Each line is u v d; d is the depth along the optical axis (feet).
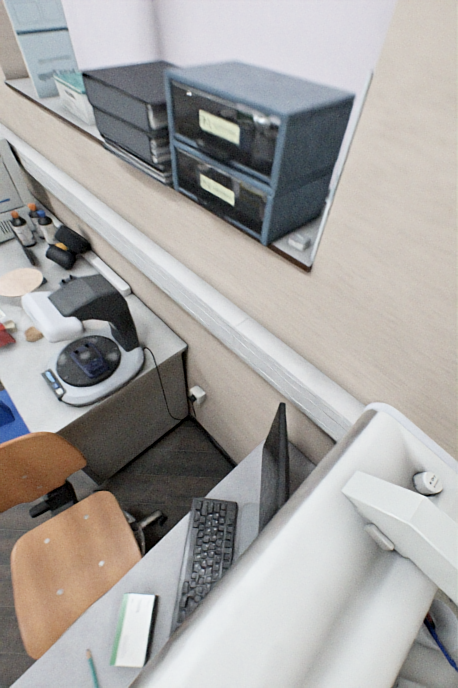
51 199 5.712
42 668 2.387
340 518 0.985
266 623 0.822
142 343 4.387
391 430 1.174
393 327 1.801
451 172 1.235
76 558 3.714
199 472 5.913
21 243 4.974
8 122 5.189
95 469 4.986
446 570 0.777
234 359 3.568
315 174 1.982
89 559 3.713
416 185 1.346
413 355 1.800
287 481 2.259
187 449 6.175
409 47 1.136
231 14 2.304
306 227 2.259
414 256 1.507
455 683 1.920
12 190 5.291
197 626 0.825
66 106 3.561
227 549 2.859
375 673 0.798
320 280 2.019
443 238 1.376
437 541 0.773
